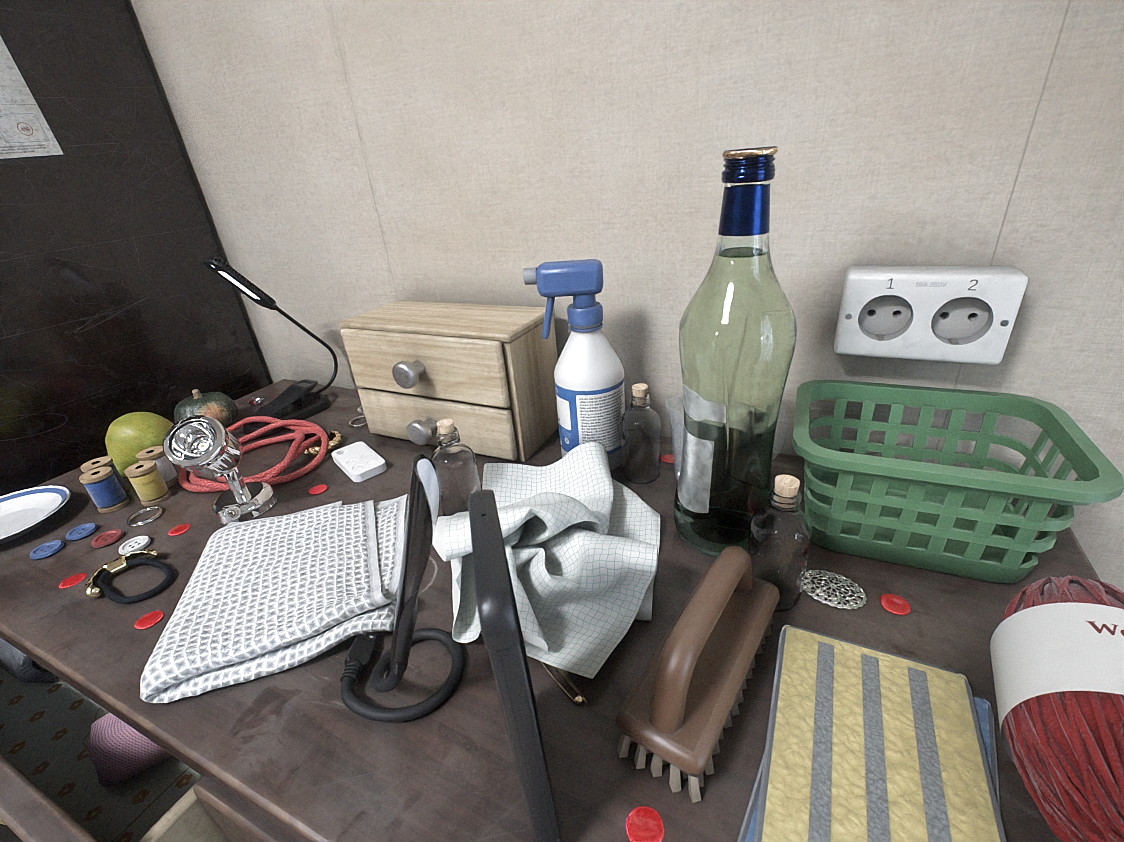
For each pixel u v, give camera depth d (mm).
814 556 411
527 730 198
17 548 505
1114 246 380
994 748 270
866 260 449
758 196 313
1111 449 435
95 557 483
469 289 646
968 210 406
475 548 198
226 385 845
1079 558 389
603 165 509
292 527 464
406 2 522
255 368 885
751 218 317
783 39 408
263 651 347
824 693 295
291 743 308
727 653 298
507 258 602
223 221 787
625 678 329
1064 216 384
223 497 526
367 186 643
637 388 484
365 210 661
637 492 507
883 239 437
